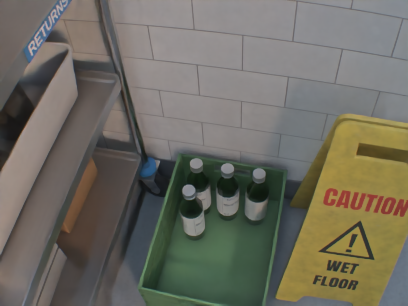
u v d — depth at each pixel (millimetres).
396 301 1148
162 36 955
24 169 785
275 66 952
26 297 686
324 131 1083
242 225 1310
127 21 941
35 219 795
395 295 1159
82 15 952
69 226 1095
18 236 775
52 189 831
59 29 1001
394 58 853
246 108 1082
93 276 1038
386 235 929
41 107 800
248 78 1000
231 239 1286
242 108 1086
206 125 1170
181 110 1144
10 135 883
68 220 1084
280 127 1110
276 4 824
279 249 1268
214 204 1355
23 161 775
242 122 1128
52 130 870
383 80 907
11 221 770
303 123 1078
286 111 1058
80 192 1124
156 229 1138
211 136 1203
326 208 917
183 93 1090
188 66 1012
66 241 1094
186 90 1079
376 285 1050
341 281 1067
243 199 1360
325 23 831
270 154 1208
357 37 837
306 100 1013
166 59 1009
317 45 879
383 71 887
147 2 888
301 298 1179
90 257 1067
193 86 1062
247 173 1304
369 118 776
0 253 747
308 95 998
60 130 914
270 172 1235
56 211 803
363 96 959
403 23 780
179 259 1258
